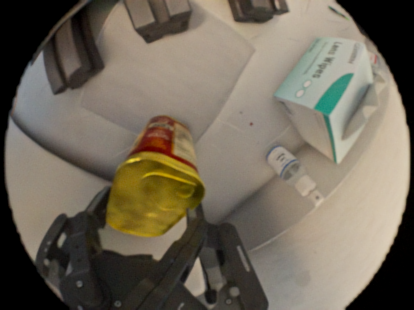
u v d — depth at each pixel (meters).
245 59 0.103
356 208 0.100
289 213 0.175
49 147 0.096
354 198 0.108
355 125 0.067
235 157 0.179
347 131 0.084
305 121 0.120
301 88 0.099
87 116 0.099
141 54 0.083
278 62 0.109
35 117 0.064
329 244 0.113
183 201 0.081
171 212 0.090
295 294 0.104
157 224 0.099
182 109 0.124
